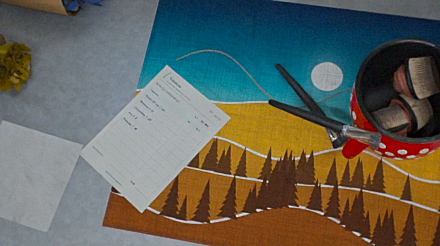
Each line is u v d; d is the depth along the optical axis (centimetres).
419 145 86.5
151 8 110.5
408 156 89.6
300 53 104.6
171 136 101.5
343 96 101.2
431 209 93.6
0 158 103.0
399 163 96.5
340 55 103.8
